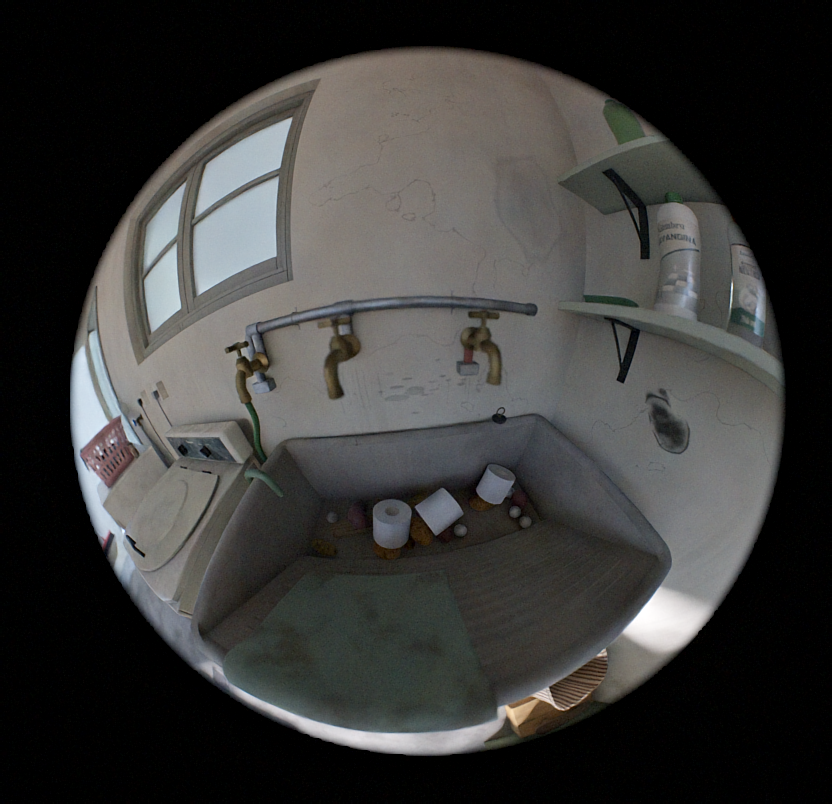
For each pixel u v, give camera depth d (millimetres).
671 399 162
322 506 521
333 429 450
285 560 254
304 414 412
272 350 314
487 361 422
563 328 402
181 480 193
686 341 96
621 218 134
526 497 492
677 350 135
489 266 306
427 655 83
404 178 183
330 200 184
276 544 253
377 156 141
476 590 212
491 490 482
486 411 502
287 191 159
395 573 291
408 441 451
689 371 115
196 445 265
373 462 472
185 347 220
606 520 221
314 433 446
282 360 332
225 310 231
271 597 136
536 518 461
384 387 414
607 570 131
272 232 230
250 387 341
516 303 332
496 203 226
